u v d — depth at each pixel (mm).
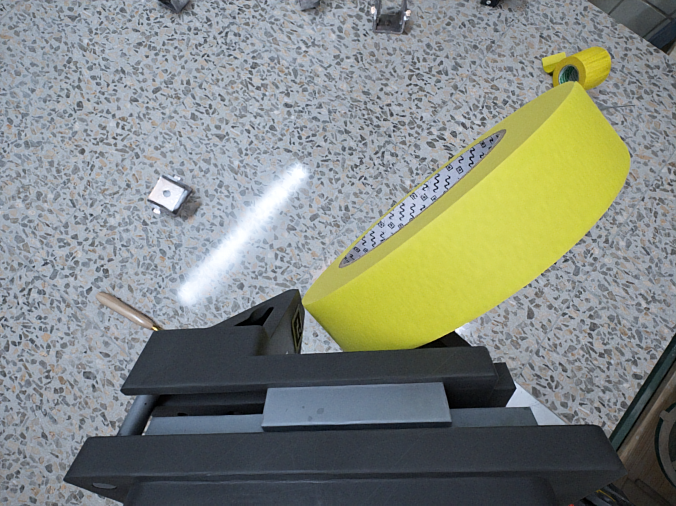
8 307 431
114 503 399
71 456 406
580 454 53
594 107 79
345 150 469
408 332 76
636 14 1063
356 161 466
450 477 55
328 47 492
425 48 494
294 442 59
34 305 432
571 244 65
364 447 57
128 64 484
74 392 417
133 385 71
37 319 429
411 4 504
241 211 454
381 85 484
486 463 53
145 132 469
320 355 72
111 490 65
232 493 57
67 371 420
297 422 64
